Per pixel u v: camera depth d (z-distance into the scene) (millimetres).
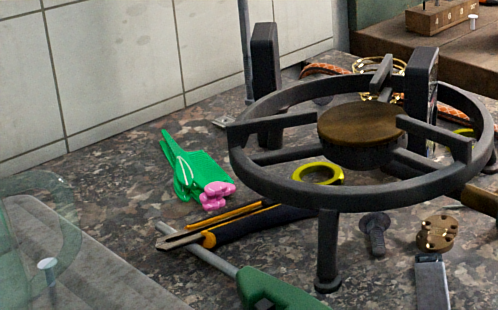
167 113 928
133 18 866
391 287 624
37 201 737
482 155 676
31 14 772
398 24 1195
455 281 632
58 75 808
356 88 844
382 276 637
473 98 783
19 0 760
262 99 778
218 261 633
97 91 848
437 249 664
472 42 1118
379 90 847
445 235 683
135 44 874
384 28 1176
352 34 1170
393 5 1220
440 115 916
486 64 1036
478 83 1037
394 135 700
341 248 674
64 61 810
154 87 906
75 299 614
